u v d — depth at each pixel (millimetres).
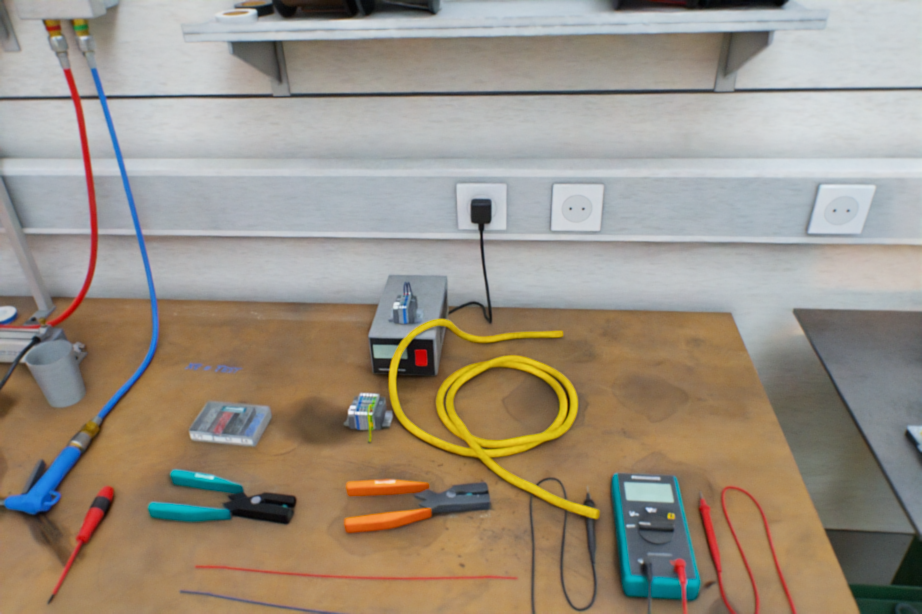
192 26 958
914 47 1049
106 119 1162
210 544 909
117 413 1136
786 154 1156
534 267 1323
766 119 1129
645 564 799
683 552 825
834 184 1121
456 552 883
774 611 798
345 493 973
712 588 826
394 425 1085
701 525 903
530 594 829
